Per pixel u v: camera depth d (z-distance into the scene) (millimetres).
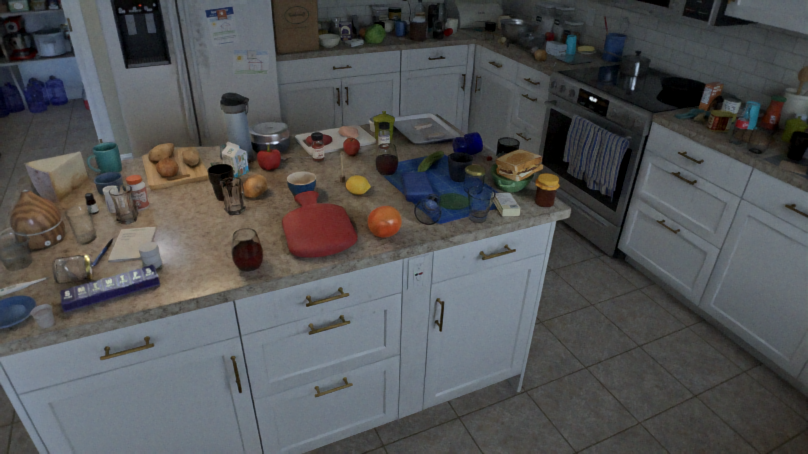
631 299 2809
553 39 3827
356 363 1745
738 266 2356
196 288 1365
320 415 1809
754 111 2418
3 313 1249
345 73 3589
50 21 4894
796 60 2505
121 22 2842
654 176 2689
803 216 2044
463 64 3941
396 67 3726
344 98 3675
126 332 1331
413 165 2011
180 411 1541
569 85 3050
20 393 1291
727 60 2827
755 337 2335
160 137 3128
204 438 1635
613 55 3389
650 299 2813
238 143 1938
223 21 2965
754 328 2340
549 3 3855
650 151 2679
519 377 2217
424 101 3965
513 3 4389
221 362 1517
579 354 2460
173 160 1843
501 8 4250
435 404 2048
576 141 3001
